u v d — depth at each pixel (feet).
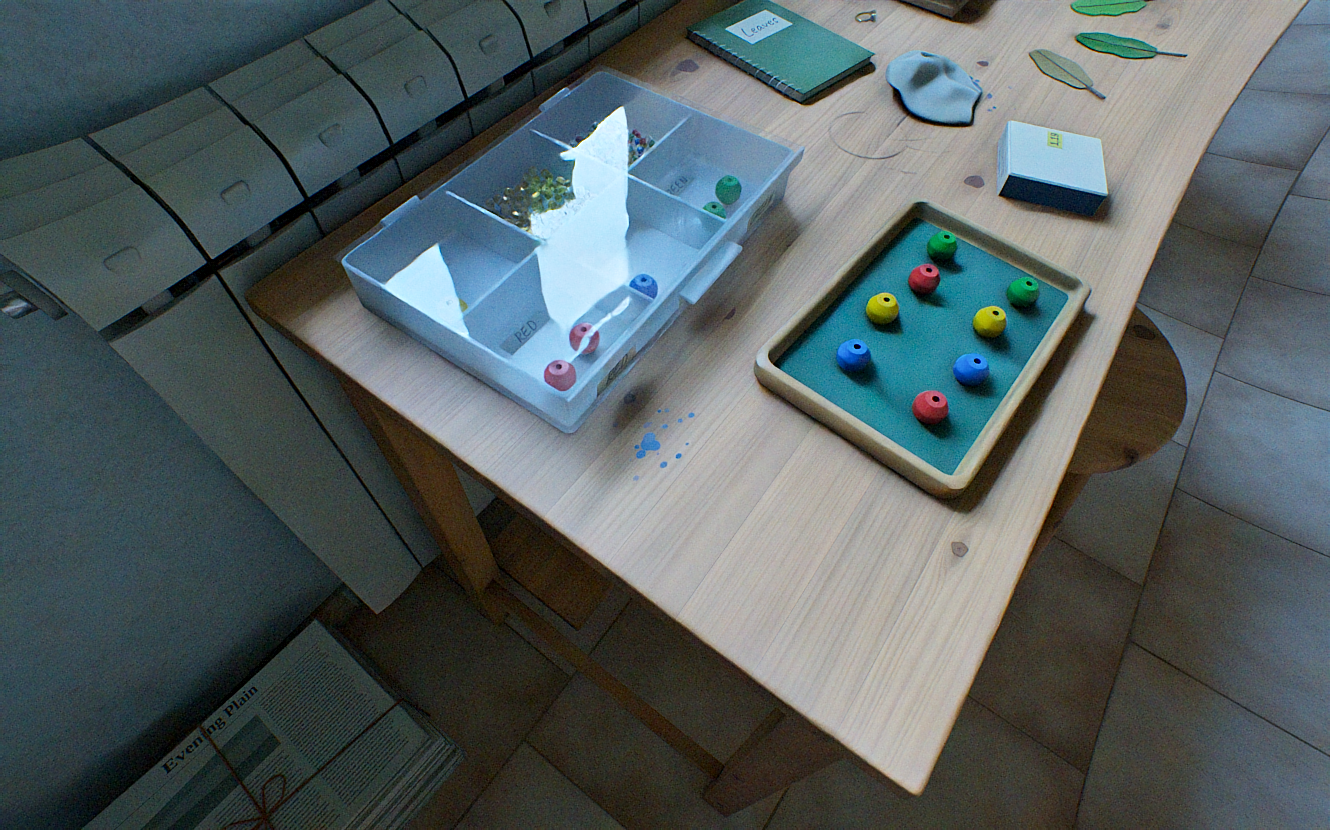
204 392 1.647
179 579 2.407
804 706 1.050
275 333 1.742
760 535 1.210
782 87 2.002
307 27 1.801
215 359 1.625
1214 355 4.523
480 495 3.099
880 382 1.380
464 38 1.818
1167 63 2.151
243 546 2.594
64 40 1.451
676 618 1.127
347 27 1.721
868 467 1.294
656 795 3.009
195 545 2.391
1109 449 2.363
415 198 1.713
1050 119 1.972
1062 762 3.103
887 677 1.076
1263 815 3.069
